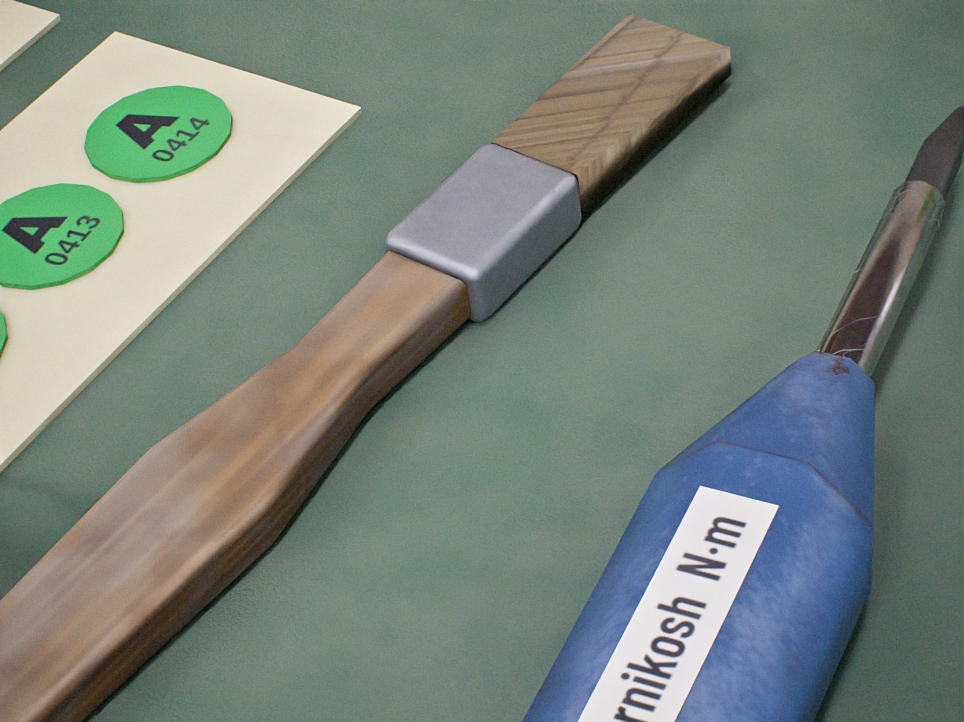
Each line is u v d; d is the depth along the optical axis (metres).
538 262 0.383
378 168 0.411
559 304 0.379
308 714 0.322
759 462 0.306
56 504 0.357
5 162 0.422
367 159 0.413
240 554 0.339
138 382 0.376
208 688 0.327
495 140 0.395
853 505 0.307
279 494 0.342
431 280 0.370
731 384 0.362
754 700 0.284
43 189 0.412
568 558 0.339
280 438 0.348
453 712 0.320
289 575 0.342
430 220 0.380
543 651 0.326
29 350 0.383
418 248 0.375
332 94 0.428
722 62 0.410
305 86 0.431
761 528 0.297
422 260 0.375
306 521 0.350
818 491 0.304
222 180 0.411
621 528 0.342
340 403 0.354
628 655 0.284
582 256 0.388
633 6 0.439
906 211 0.357
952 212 0.386
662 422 0.357
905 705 0.313
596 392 0.364
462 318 0.374
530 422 0.360
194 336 0.383
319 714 0.322
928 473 0.344
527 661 0.325
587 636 0.294
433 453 0.357
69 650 0.322
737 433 0.311
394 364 0.363
